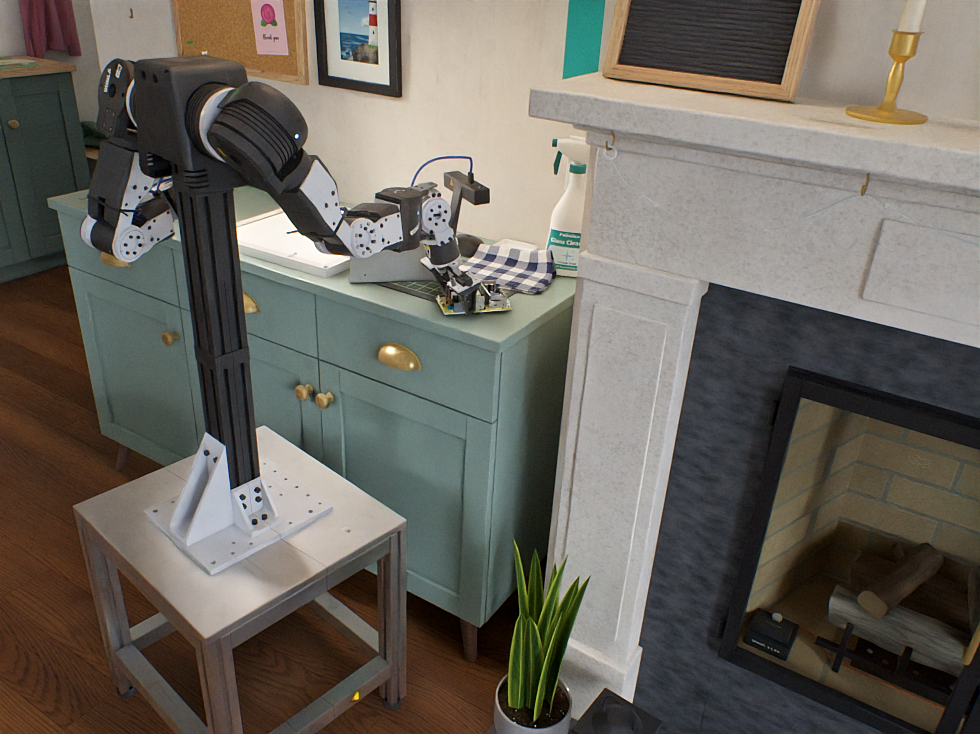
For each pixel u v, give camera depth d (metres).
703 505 1.415
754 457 1.328
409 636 1.862
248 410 1.375
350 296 1.557
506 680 1.602
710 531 1.427
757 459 1.327
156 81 1.092
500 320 1.483
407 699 1.708
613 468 1.408
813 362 1.218
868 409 1.177
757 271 1.152
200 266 1.226
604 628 1.559
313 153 2.106
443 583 1.754
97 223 1.283
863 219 1.053
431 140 1.893
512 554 1.764
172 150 1.113
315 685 1.729
